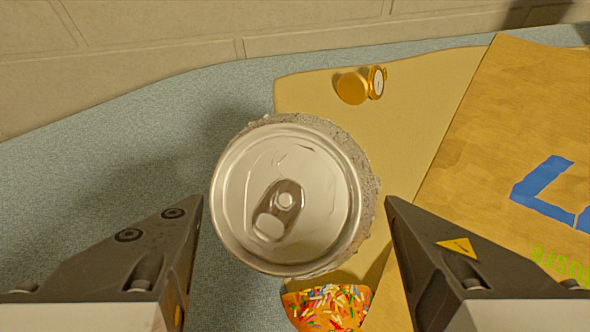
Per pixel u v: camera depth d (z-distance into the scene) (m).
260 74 0.386
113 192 0.320
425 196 0.305
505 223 0.291
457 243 0.122
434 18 0.531
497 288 0.101
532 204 0.299
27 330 0.083
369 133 0.342
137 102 0.372
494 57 0.381
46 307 0.087
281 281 0.276
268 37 0.526
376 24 0.529
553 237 0.284
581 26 0.405
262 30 0.518
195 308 0.269
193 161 0.334
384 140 0.337
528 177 0.311
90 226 0.305
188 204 0.142
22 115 0.601
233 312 0.266
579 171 0.312
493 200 0.302
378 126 0.346
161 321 0.093
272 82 0.380
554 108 0.347
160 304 0.092
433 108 0.354
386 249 0.285
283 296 0.264
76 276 0.100
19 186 0.327
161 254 0.111
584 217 0.292
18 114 0.598
